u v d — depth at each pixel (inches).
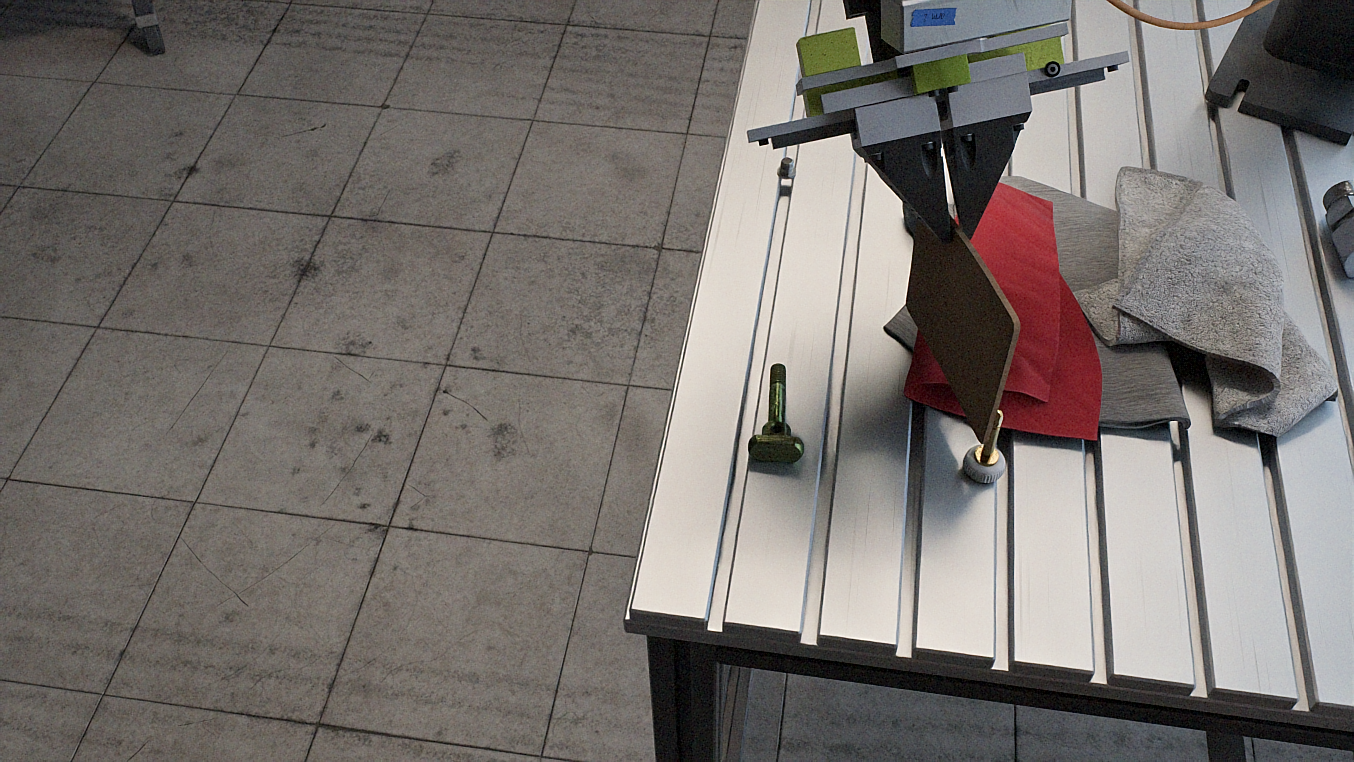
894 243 34.17
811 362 31.57
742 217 34.91
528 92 94.21
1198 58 39.09
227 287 82.01
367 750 61.96
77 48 98.59
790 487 29.20
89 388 76.80
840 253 33.97
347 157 89.89
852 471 29.45
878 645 26.68
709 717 31.44
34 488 72.19
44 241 84.97
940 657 26.64
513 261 83.06
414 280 82.13
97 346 78.94
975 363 28.11
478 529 69.96
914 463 30.15
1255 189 35.29
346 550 69.24
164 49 97.54
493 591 67.46
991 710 62.75
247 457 73.32
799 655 27.53
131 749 62.18
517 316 79.97
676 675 30.67
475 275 82.34
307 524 70.35
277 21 100.40
